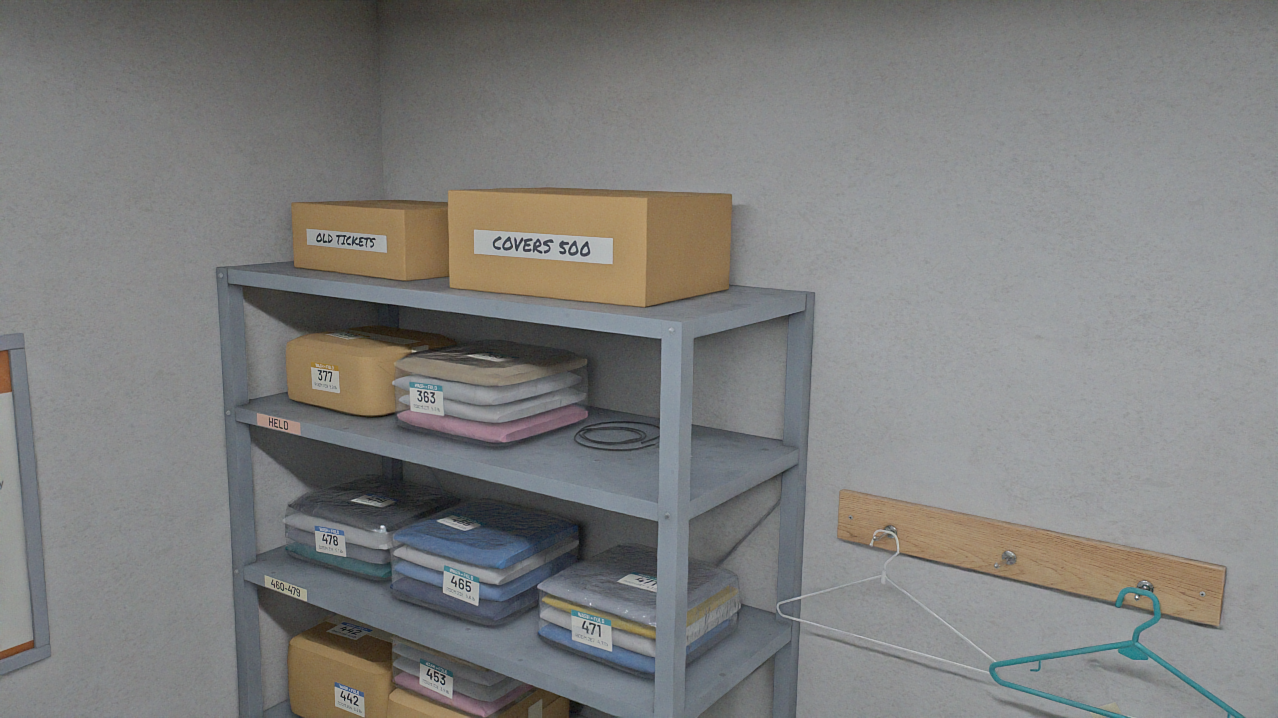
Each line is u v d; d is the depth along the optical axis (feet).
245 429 7.176
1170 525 5.319
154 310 6.693
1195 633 5.329
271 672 7.779
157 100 6.555
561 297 5.699
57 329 6.218
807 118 6.086
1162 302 5.194
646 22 6.596
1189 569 5.243
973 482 5.845
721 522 6.811
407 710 6.848
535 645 6.168
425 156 7.817
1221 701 5.081
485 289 5.964
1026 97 5.408
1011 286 5.580
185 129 6.726
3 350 5.969
